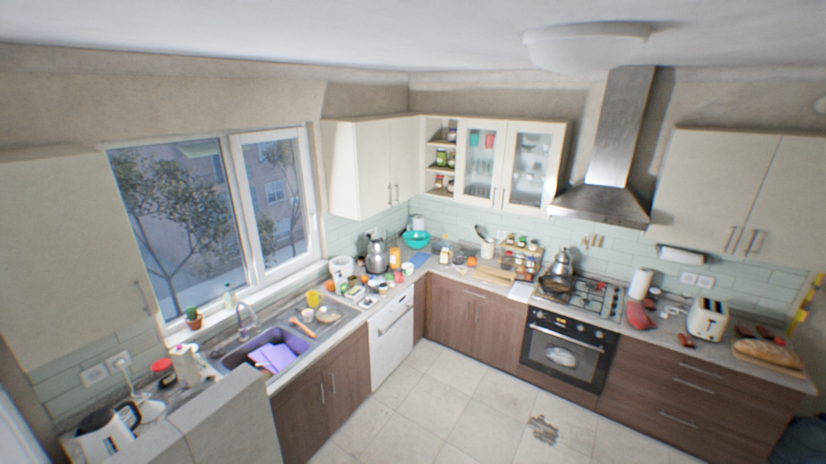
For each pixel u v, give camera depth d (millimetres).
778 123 1961
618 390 2415
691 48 1205
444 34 920
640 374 2292
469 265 2999
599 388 2461
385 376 2824
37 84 1261
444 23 763
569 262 2669
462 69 2649
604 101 2185
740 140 1832
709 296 2253
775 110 1951
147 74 1528
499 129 2523
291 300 2511
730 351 2045
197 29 861
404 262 3065
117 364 1645
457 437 2475
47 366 1458
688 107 2152
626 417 2449
